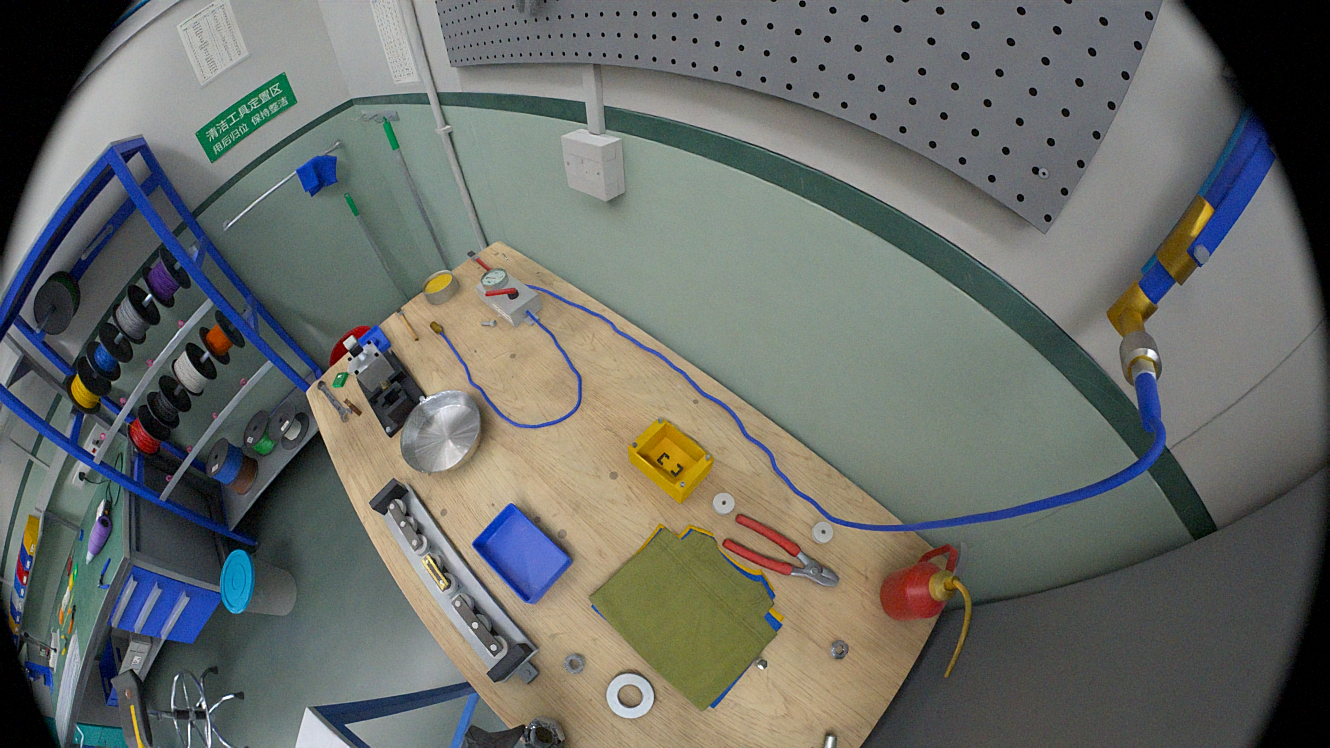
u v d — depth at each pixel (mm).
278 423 1229
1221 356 83
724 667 432
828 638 454
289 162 874
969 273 259
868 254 326
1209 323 86
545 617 473
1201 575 109
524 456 585
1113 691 152
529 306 704
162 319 702
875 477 545
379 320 1738
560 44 319
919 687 483
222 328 841
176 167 462
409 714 1014
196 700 785
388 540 514
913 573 421
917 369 371
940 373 350
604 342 690
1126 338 125
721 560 506
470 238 1050
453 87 531
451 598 468
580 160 450
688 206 444
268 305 1155
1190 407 125
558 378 653
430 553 480
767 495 554
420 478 565
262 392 1327
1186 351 114
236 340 928
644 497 555
